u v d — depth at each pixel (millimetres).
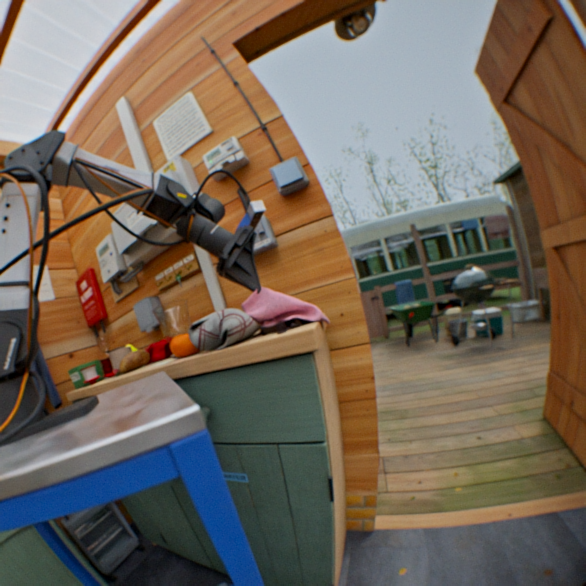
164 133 576
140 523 906
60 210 1023
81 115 720
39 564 451
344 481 632
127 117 586
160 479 130
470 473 615
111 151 726
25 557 427
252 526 497
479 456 649
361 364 556
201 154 562
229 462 461
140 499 789
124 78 524
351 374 580
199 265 713
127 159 704
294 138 416
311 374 314
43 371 815
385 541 603
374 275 4731
